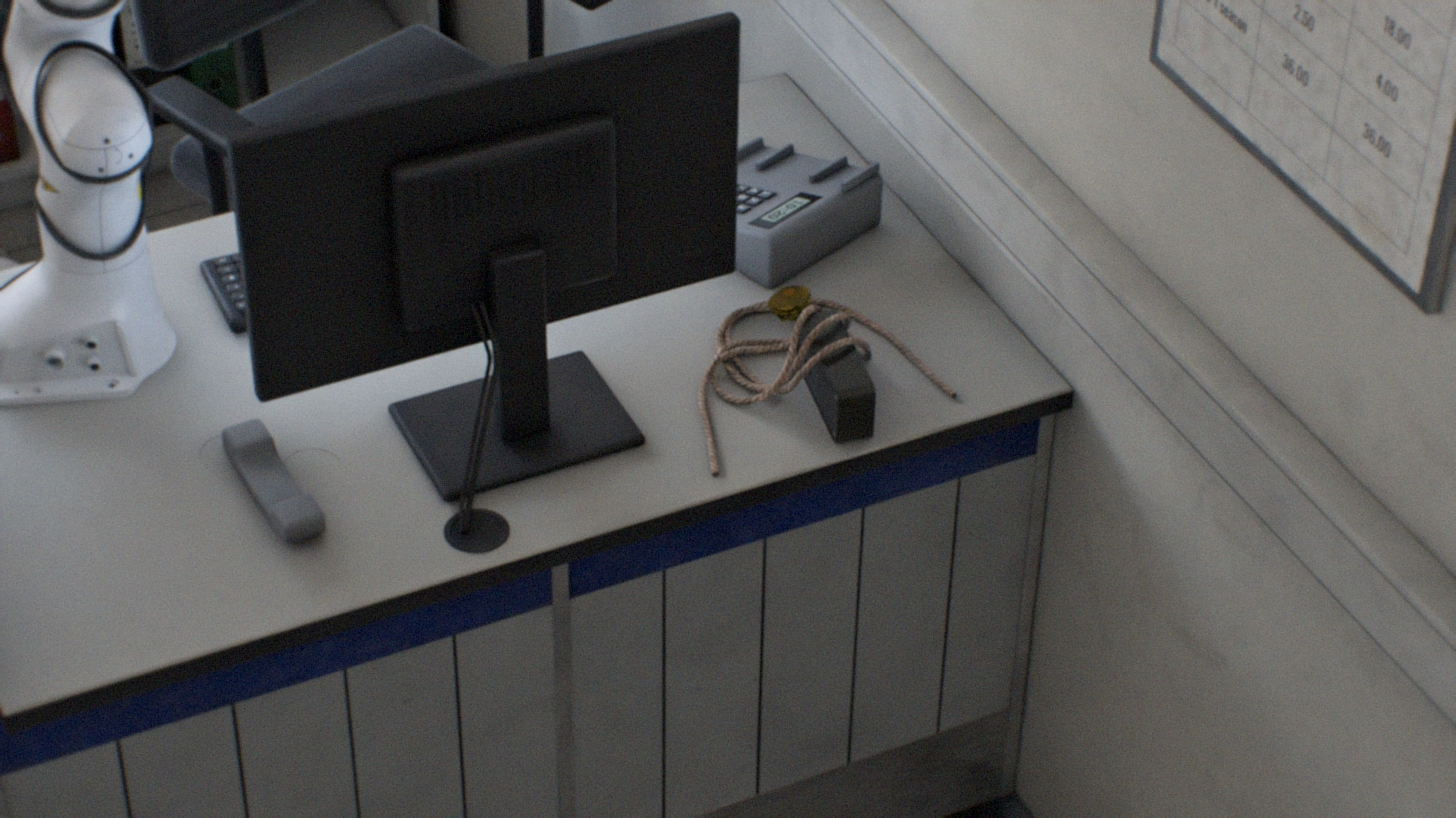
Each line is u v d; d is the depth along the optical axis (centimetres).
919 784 356.5
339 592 295.0
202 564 298.0
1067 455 327.7
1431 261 251.7
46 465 309.7
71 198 304.4
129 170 298.0
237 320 326.2
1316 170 264.0
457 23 490.3
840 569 326.9
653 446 313.1
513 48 467.0
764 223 333.1
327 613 292.6
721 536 315.1
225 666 290.3
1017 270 326.6
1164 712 323.2
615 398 317.1
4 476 308.3
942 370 323.6
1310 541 275.5
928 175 340.8
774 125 360.6
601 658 318.3
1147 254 299.0
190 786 302.5
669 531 306.7
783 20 366.8
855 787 351.3
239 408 317.3
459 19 488.7
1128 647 326.9
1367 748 285.8
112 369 319.2
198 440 313.1
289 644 292.3
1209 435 287.4
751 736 337.3
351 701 305.4
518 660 312.8
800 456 312.0
